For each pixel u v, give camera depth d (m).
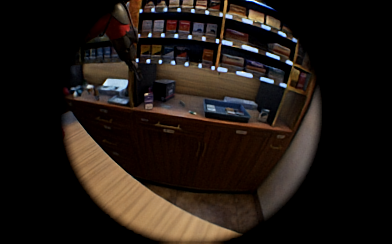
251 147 0.801
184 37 0.558
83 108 0.773
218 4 0.479
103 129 0.848
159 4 0.495
